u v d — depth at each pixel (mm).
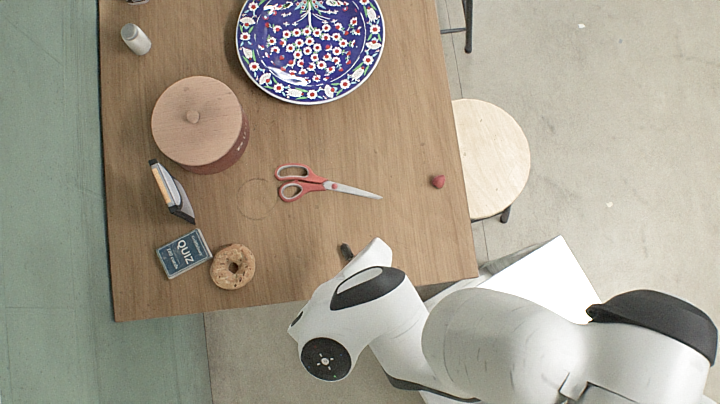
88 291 1113
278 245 1211
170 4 1290
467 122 1562
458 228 1217
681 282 1945
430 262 1206
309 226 1217
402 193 1227
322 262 1206
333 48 1259
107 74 1266
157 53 1273
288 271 1203
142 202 1224
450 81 2048
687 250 1961
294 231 1215
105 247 1221
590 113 2032
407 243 1212
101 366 1121
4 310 821
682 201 1986
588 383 542
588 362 537
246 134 1213
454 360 596
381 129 1247
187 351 1699
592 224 1974
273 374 1901
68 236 1059
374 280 838
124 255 1207
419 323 846
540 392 531
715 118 2031
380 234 1215
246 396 1891
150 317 1189
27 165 940
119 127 1248
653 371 504
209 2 1291
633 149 2013
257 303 1194
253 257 1192
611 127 2025
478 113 1565
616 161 2007
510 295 608
